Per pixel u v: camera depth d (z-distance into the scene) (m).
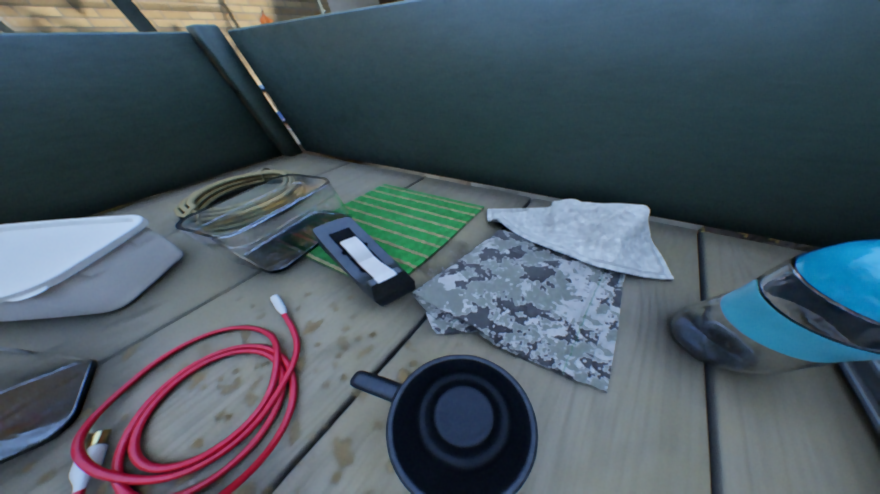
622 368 0.208
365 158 0.595
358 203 0.450
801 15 0.185
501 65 0.303
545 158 0.374
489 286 0.257
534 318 0.243
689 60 0.228
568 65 0.273
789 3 0.183
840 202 0.256
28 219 0.415
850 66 0.192
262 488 0.163
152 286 0.316
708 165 0.285
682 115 0.261
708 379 0.203
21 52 0.350
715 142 0.266
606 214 0.305
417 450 0.151
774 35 0.197
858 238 0.273
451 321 0.248
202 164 0.561
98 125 0.428
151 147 0.488
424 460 0.147
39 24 1.798
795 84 0.211
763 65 0.211
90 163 0.439
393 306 0.271
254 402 0.203
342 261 0.273
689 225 0.994
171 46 0.451
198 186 0.560
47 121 0.389
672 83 0.245
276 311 0.274
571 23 0.246
